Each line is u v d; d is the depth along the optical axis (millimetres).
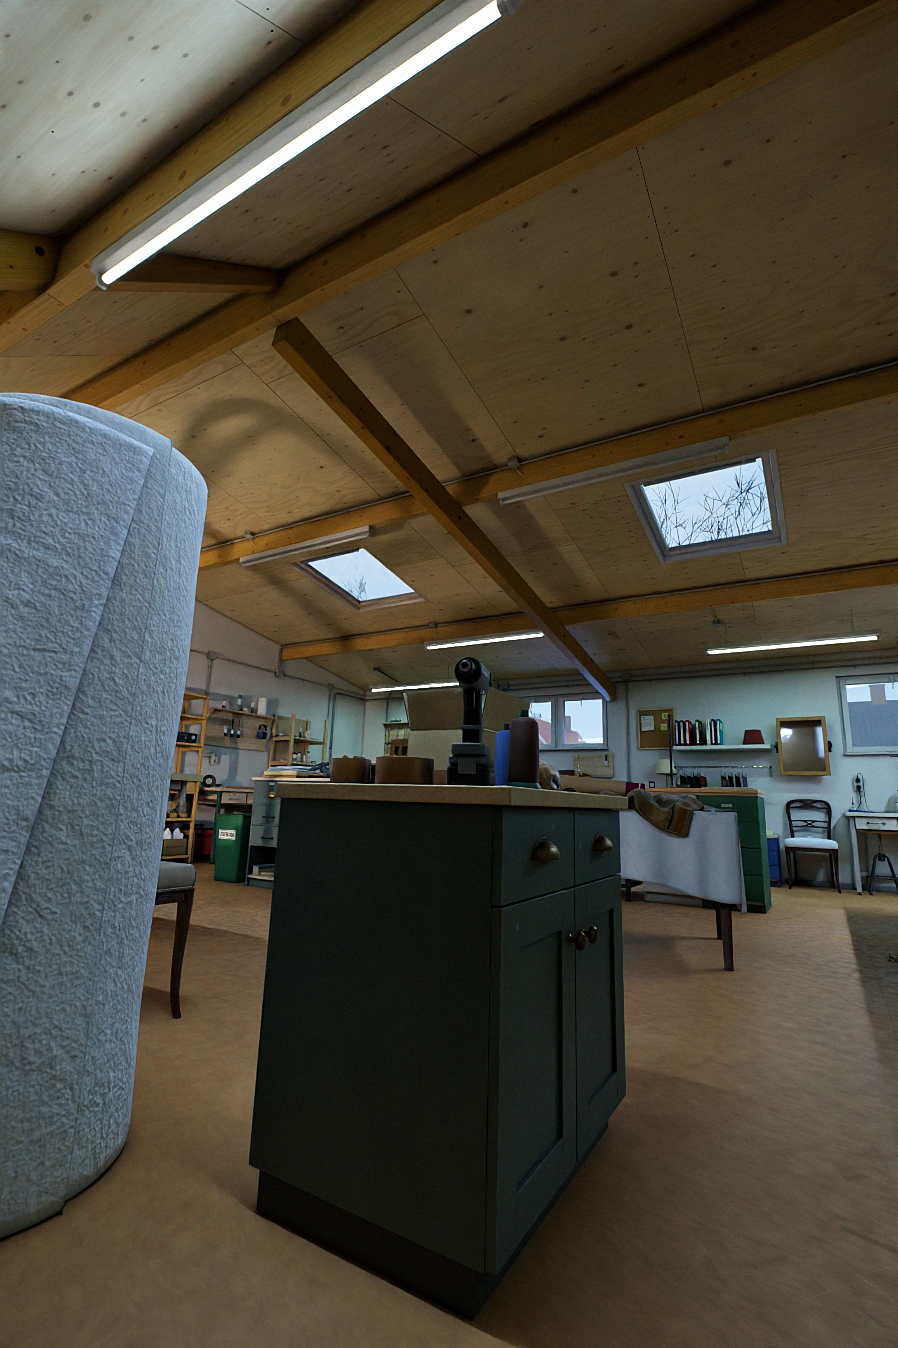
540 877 1098
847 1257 1012
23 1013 1042
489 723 1537
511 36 1823
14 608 1113
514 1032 962
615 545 5233
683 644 6923
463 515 4664
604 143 2271
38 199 1916
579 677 8137
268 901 4340
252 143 1638
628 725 7660
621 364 3508
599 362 3513
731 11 2031
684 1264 988
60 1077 1068
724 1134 1396
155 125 1740
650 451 3886
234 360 3806
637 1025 2091
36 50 1362
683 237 2814
